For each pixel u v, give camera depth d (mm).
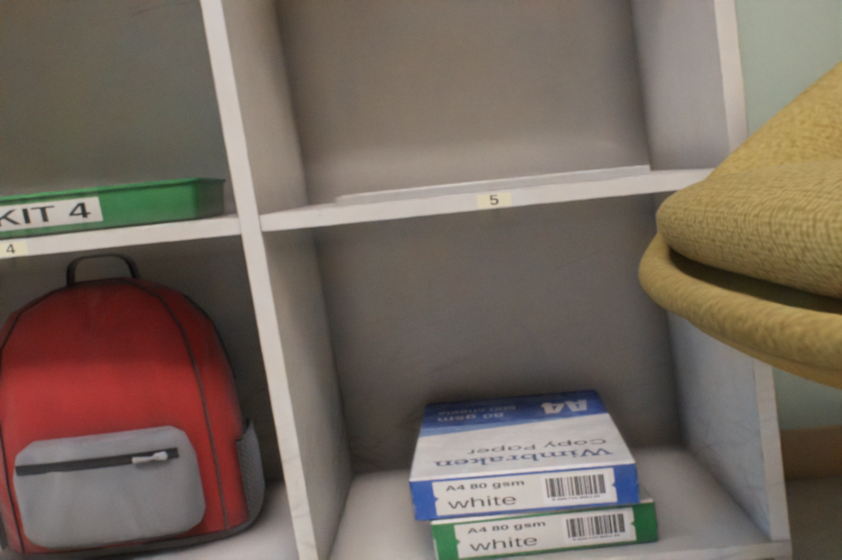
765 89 1164
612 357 1201
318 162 1174
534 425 1045
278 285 897
